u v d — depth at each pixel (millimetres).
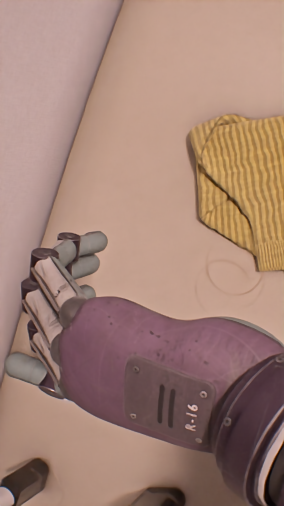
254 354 213
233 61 443
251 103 441
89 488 554
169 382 222
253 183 436
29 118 451
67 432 557
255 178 435
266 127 423
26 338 565
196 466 498
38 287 308
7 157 449
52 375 282
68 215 527
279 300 449
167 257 488
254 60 435
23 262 536
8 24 378
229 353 215
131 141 490
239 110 446
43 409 567
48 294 271
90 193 514
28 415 577
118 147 496
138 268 501
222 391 214
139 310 241
